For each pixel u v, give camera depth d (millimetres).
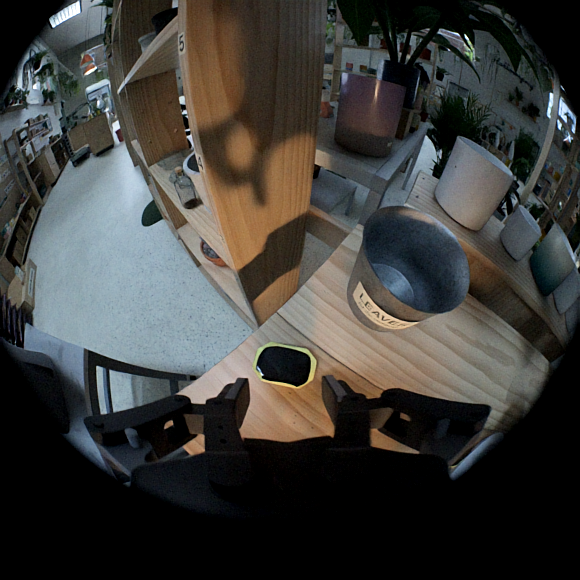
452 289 150
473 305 200
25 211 1051
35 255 856
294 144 249
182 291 961
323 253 1189
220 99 140
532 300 114
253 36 118
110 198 1595
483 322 172
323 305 231
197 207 418
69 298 728
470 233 241
